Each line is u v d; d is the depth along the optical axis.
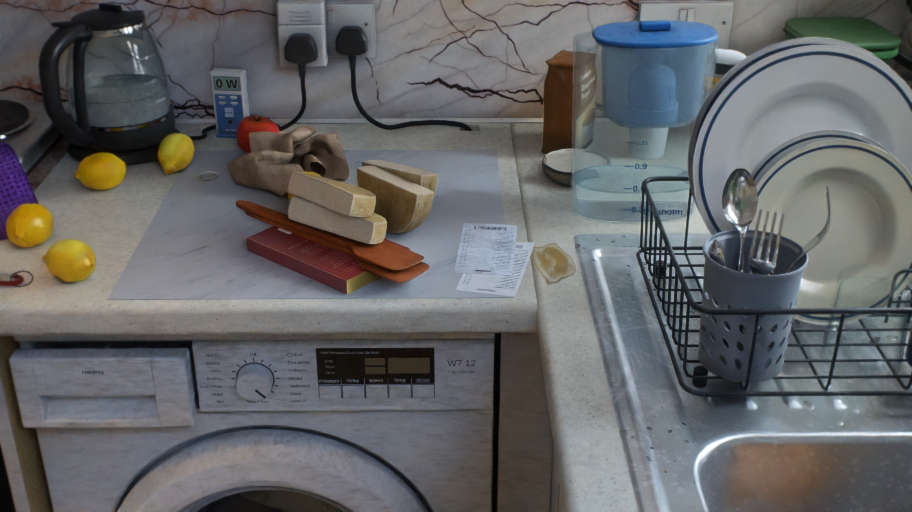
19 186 1.504
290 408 1.395
